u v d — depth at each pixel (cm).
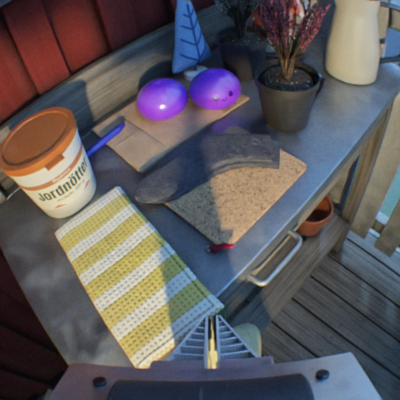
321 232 109.3
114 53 57.3
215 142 50.2
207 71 55.4
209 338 19.0
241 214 43.6
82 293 40.2
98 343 35.8
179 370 12.9
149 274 40.1
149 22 62.5
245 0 50.3
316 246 106.4
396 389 88.7
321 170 46.7
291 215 42.8
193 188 47.0
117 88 62.0
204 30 68.7
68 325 37.6
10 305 75.1
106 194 48.9
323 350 105.7
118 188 49.2
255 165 47.8
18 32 42.4
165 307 37.1
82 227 45.8
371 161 84.7
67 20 49.5
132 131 57.6
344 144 49.2
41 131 42.0
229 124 55.6
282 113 48.9
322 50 69.0
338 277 122.2
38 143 40.4
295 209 43.3
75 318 38.1
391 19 60.3
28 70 48.1
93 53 57.9
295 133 52.1
